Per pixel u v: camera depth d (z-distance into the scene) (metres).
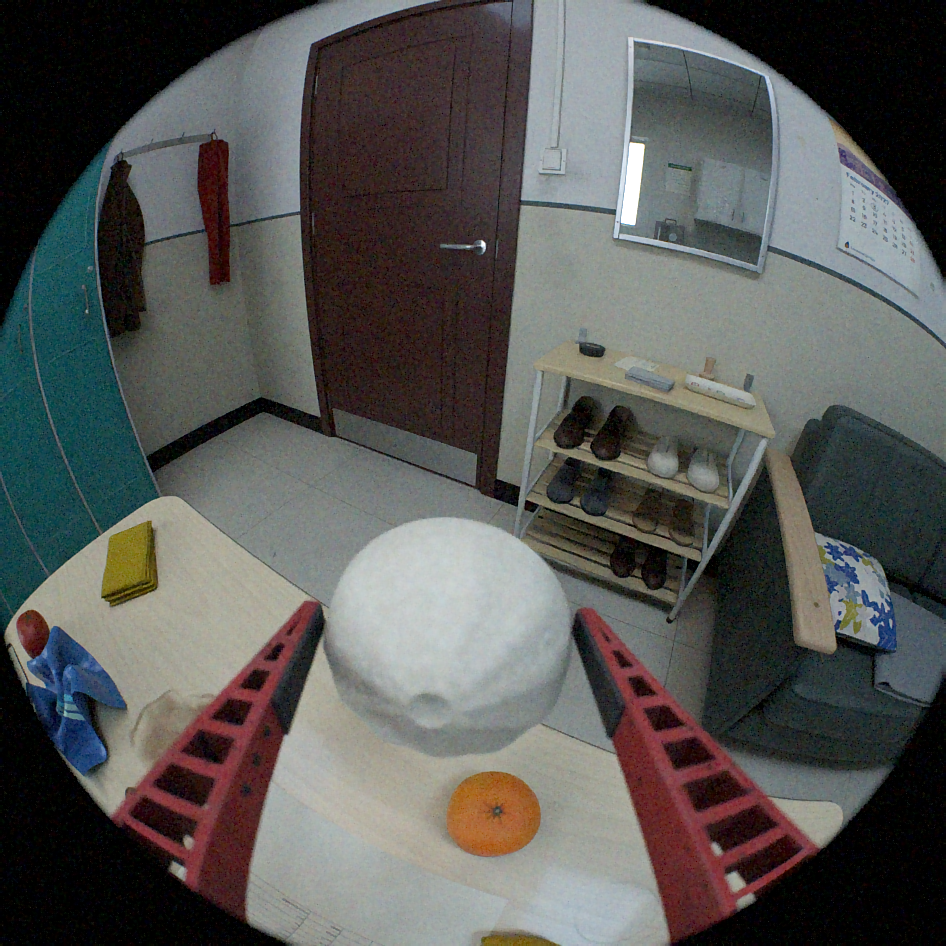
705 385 0.974
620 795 0.234
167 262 1.406
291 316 1.791
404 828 0.211
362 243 1.400
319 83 1.049
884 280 0.633
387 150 1.137
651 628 1.200
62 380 0.837
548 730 0.282
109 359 0.998
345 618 0.082
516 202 1.062
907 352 0.678
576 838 0.208
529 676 0.079
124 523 0.424
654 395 0.892
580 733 0.915
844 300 0.747
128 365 1.427
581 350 1.096
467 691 0.073
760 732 0.694
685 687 1.015
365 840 0.199
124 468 1.179
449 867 0.189
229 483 1.694
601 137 0.854
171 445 1.785
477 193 1.110
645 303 1.064
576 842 0.205
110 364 1.009
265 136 1.291
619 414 1.248
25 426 0.721
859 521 0.787
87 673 0.218
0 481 0.622
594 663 0.084
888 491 0.718
